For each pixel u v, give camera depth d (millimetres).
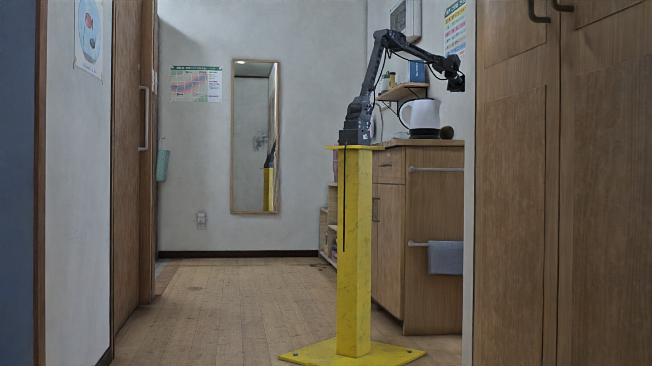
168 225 5541
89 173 2070
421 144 2871
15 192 1482
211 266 5050
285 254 5679
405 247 2875
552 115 1230
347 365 2374
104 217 2318
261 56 5644
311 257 5686
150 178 3520
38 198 1491
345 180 2496
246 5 5622
